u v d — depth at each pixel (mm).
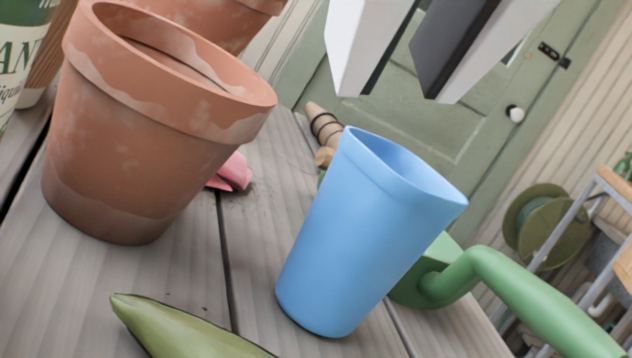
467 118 2394
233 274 350
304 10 2101
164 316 240
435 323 438
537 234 2425
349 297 323
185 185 300
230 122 281
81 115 275
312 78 2212
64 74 283
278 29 2113
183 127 270
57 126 290
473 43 85
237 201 439
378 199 301
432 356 389
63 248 280
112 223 298
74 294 257
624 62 2409
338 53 88
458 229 2569
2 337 211
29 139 351
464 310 491
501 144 2464
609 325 2477
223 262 370
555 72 2365
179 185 298
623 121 2527
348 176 315
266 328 318
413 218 304
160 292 294
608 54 2380
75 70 273
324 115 710
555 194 2532
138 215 299
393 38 81
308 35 2122
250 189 474
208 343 232
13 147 333
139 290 286
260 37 2113
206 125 274
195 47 354
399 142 2378
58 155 291
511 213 2528
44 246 273
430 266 427
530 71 2353
